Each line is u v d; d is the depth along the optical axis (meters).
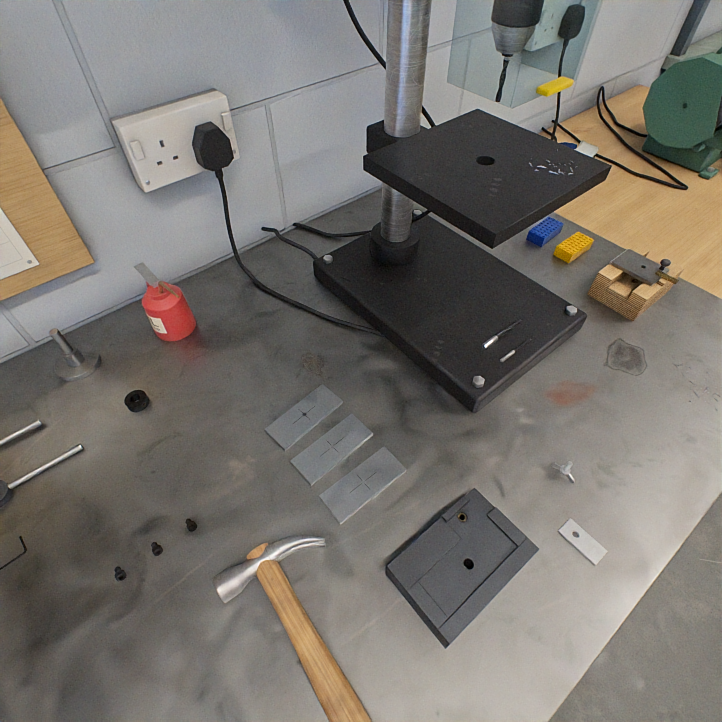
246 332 0.691
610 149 1.139
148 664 0.426
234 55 0.614
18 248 0.568
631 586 0.463
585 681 1.147
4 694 0.413
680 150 1.064
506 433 0.577
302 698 0.408
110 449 0.568
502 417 0.591
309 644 0.415
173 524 0.508
